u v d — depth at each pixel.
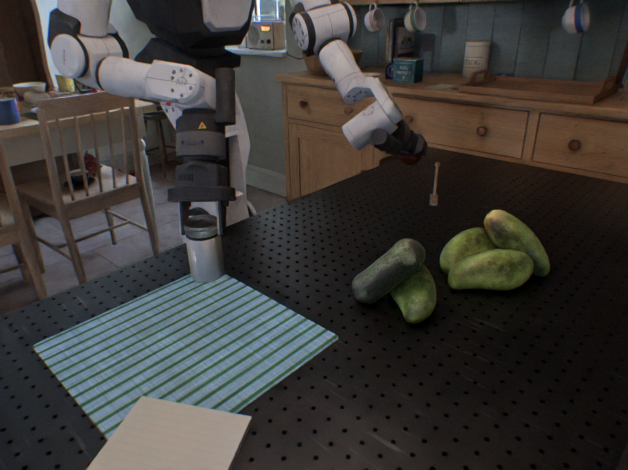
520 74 1.936
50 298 0.841
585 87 1.637
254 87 3.112
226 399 0.610
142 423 0.566
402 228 1.066
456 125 1.728
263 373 0.652
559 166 1.533
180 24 0.974
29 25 2.970
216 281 0.876
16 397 0.626
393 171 1.432
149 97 0.866
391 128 1.020
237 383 0.636
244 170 1.220
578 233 1.020
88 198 2.015
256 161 3.342
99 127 2.181
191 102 0.820
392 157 2.096
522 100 1.523
